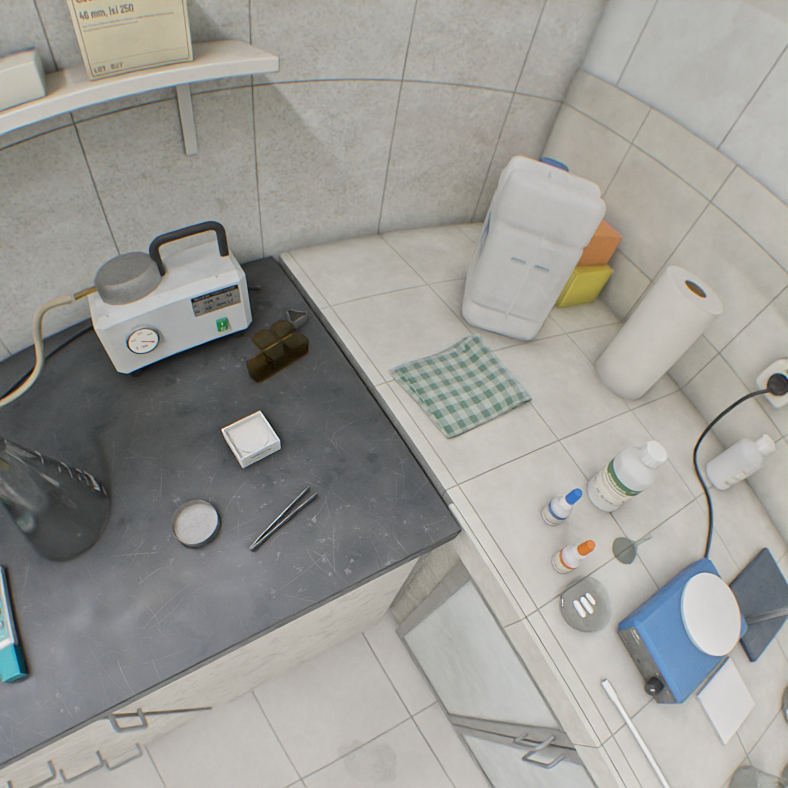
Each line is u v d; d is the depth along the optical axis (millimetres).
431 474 577
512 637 569
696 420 721
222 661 597
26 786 671
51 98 189
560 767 660
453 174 663
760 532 662
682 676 476
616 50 410
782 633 601
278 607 476
